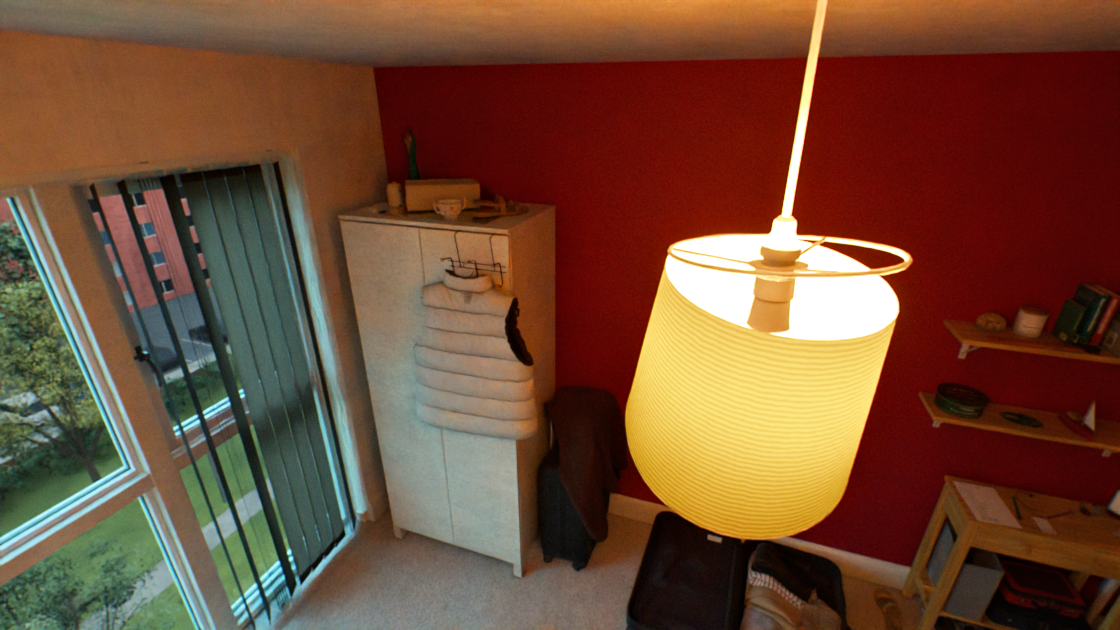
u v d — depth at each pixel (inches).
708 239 20.99
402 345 87.11
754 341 15.26
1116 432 73.08
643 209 87.53
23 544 59.68
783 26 43.10
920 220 74.24
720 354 16.02
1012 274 72.93
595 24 42.38
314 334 93.03
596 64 81.15
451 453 93.34
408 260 79.65
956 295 76.36
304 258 89.95
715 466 17.37
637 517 114.01
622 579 99.96
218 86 67.64
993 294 74.68
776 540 103.60
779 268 17.03
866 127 72.15
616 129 83.95
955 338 78.65
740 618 92.05
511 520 94.79
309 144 83.13
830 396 15.70
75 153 54.11
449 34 48.87
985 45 56.33
